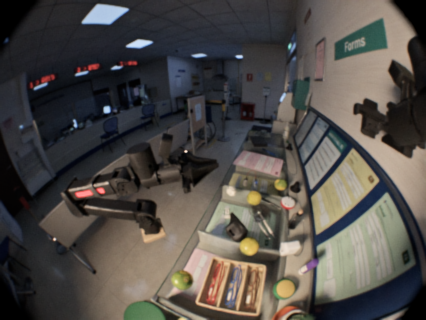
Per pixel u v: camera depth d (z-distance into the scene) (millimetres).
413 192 85
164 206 1666
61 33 600
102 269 872
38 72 1052
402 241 74
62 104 3789
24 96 840
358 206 263
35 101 2345
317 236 385
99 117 3871
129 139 3779
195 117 2312
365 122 118
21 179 1107
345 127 454
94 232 1223
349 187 334
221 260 376
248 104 4483
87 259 909
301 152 892
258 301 254
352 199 300
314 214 471
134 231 1327
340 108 494
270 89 4118
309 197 570
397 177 148
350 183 336
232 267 365
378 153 236
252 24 1984
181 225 1434
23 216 952
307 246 391
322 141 642
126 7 882
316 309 175
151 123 5120
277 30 2084
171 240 1271
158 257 1100
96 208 342
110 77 5855
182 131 2057
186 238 1298
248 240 396
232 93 7358
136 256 1078
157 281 894
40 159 1618
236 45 3773
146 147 299
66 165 2365
